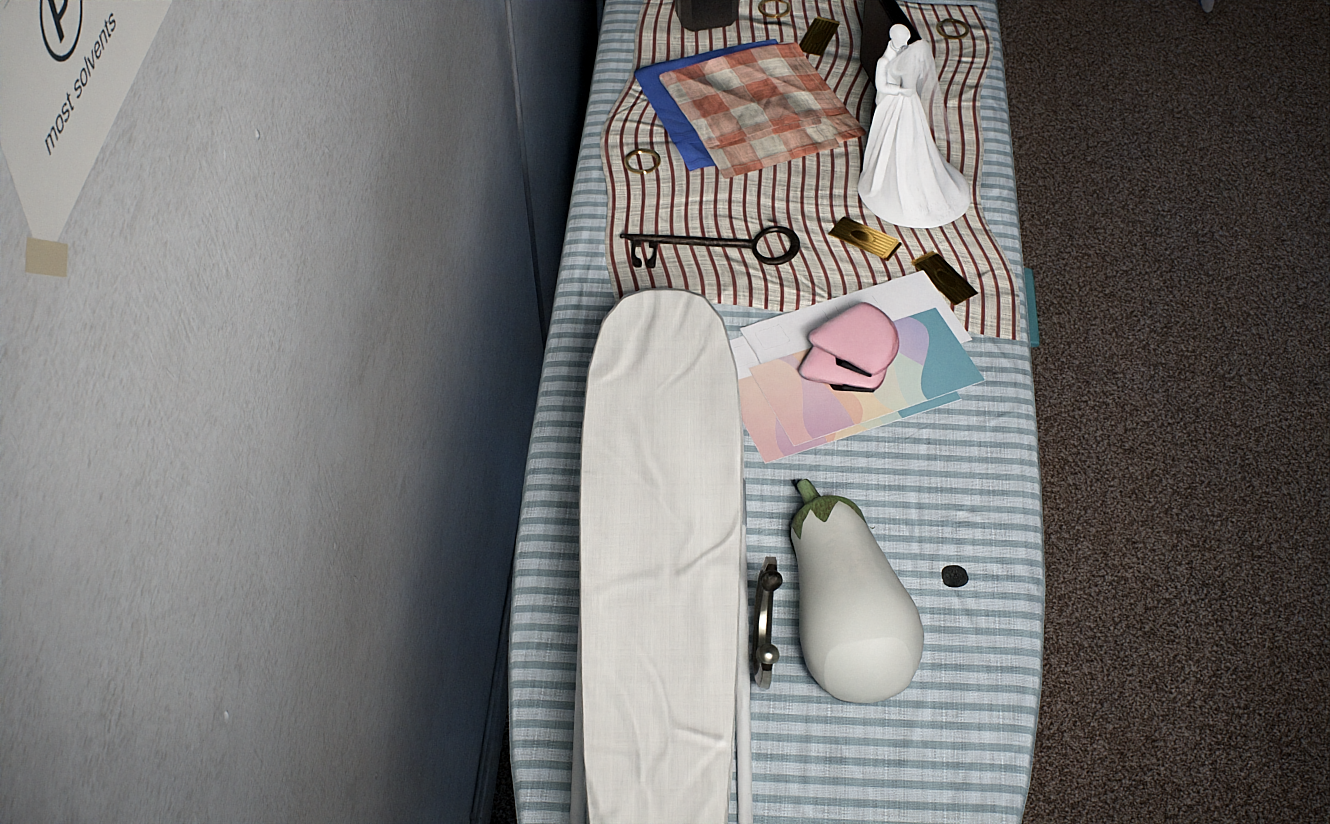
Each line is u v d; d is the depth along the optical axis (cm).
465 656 185.5
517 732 107.6
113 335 81.6
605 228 136.6
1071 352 246.3
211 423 97.3
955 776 104.8
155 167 85.9
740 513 104.9
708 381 111.8
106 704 82.5
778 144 141.9
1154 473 231.7
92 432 79.6
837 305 130.0
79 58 74.7
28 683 73.0
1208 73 288.2
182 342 91.7
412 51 144.3
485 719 200.8
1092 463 233.0
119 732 84.3
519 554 116.5
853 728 107.1
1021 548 115.9
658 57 150.5
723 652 98.4
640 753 94.2
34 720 73.7
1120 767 202.7
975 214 137.0
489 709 201.4
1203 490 229.7
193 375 93.8
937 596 113.5
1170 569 221.3
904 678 104.0
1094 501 228.8
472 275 179.0
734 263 133.7
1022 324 129.5
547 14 222.6
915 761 105.5
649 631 99.4
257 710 108.6
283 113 108.0
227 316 99.3
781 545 116.4
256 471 106.6
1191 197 267.6
